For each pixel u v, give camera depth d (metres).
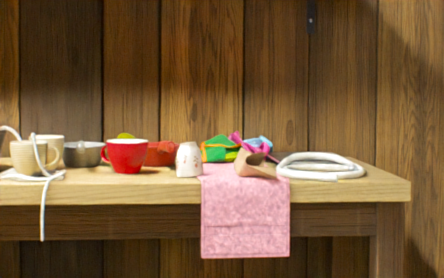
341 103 2.854
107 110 2.755
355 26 2.846
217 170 2.442
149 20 2.756
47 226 2.235
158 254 2.854
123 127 2.764
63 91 2.736
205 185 2.236
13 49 2.710
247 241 2.253
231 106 2.808
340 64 2.847
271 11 2.806
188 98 2.789
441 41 2.884
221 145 2.637
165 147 2.410
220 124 2.807
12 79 2.714
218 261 2.830
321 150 2.854
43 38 2.720
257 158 2.288
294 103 2.832
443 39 2.885
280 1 2.808
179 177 2.335
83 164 2.507
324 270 2.877
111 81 2.751
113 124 2.759
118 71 2.752
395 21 2.860
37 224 2.232
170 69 2.777
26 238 2.230
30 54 2.717
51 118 2.736
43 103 2.730
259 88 2.814
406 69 2.874
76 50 2.735
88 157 2.505
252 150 2.682
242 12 2.796
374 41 2.857
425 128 2.893
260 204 2.252
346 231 2.338
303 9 2.819
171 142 2.401
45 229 2.235
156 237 2.273
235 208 2.244
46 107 2.732
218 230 2.241
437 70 2.888
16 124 2.723
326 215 2.328
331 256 2.795
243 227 2.249
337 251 2.788
